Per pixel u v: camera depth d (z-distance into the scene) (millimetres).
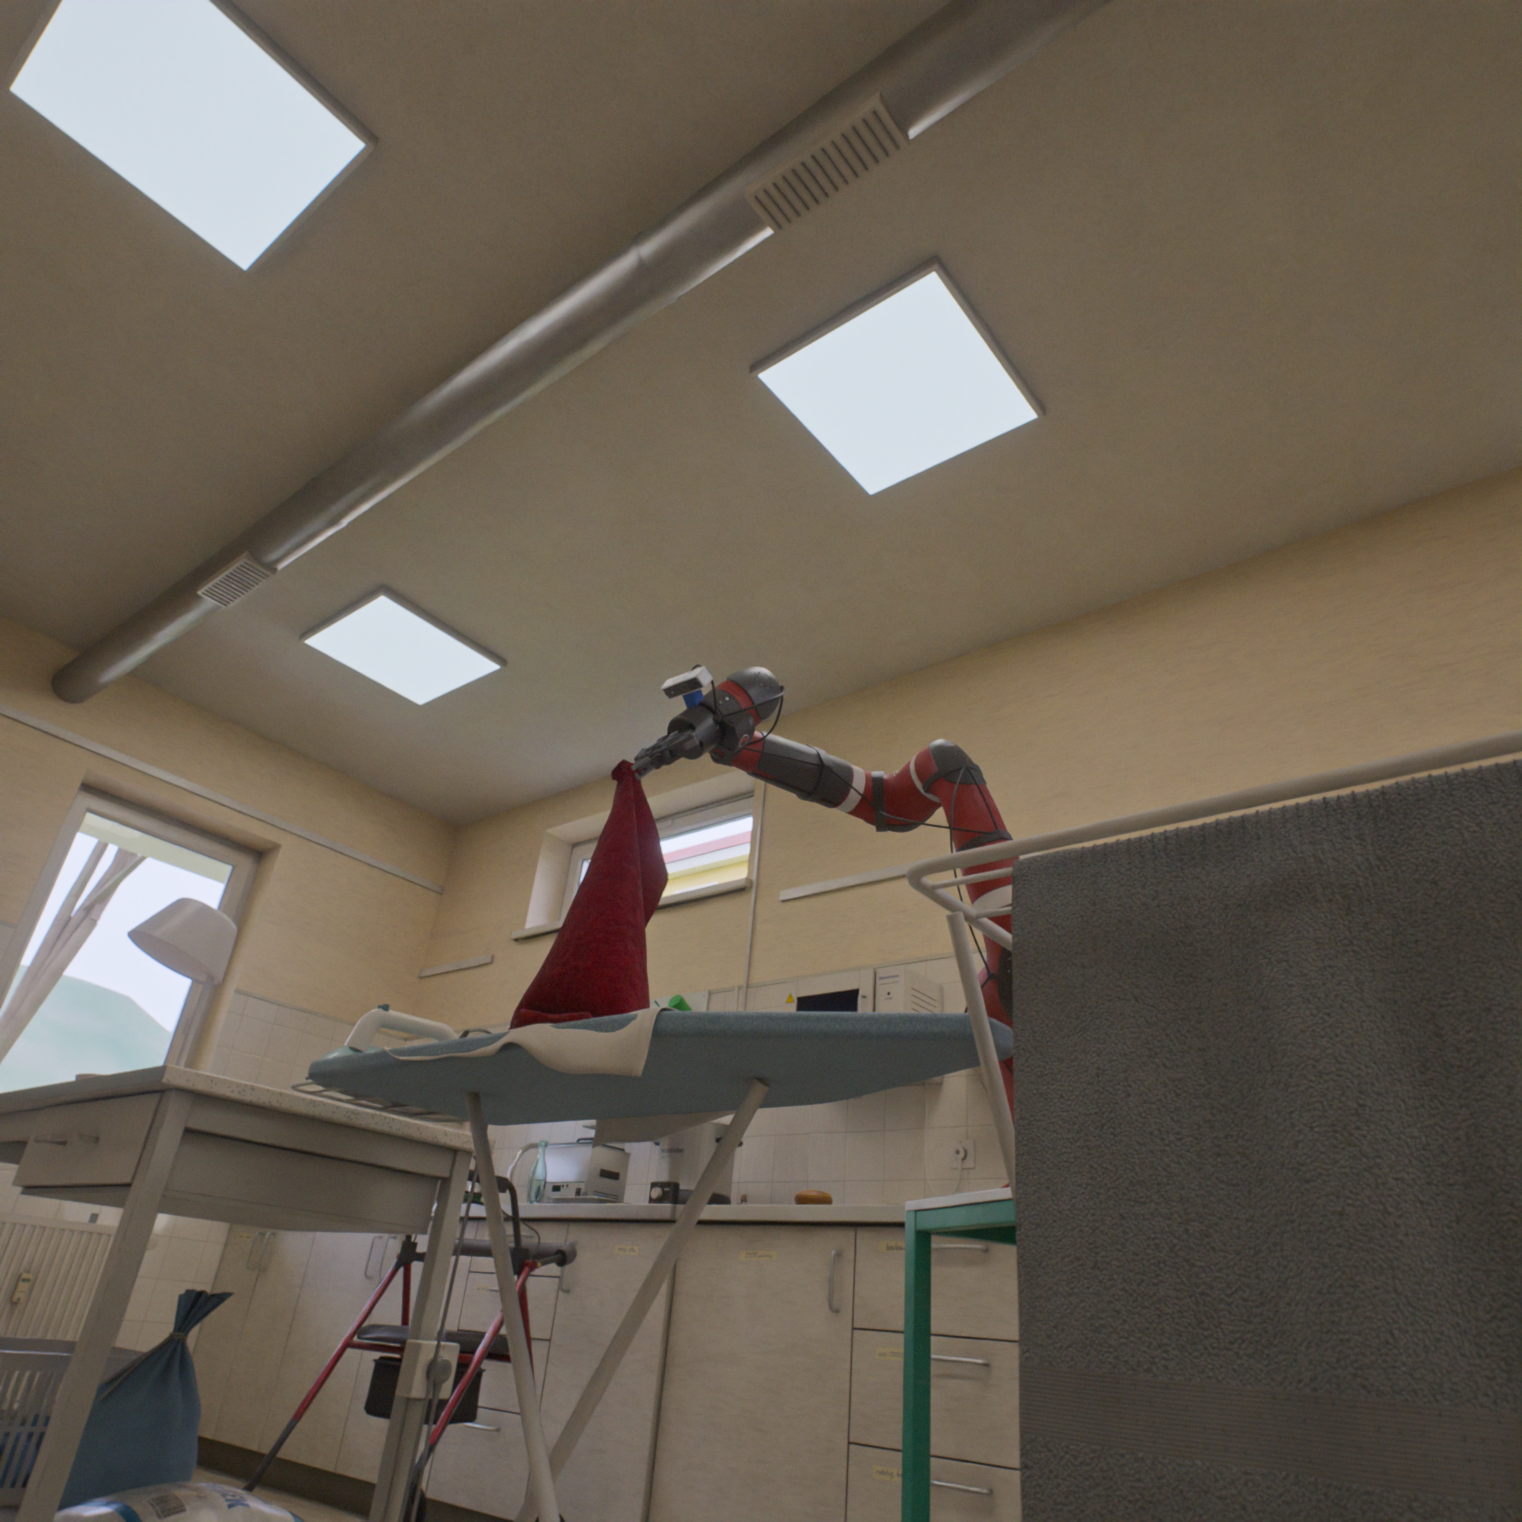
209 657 4521
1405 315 2622
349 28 2235
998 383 2869
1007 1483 2180
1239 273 2560
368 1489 3387
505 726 4838
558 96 2323
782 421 3093
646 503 3449
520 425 3192
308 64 2308
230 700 4837
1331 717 3043
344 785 5403
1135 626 3605
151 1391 1864
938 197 2454
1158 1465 630
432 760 5200
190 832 4906
